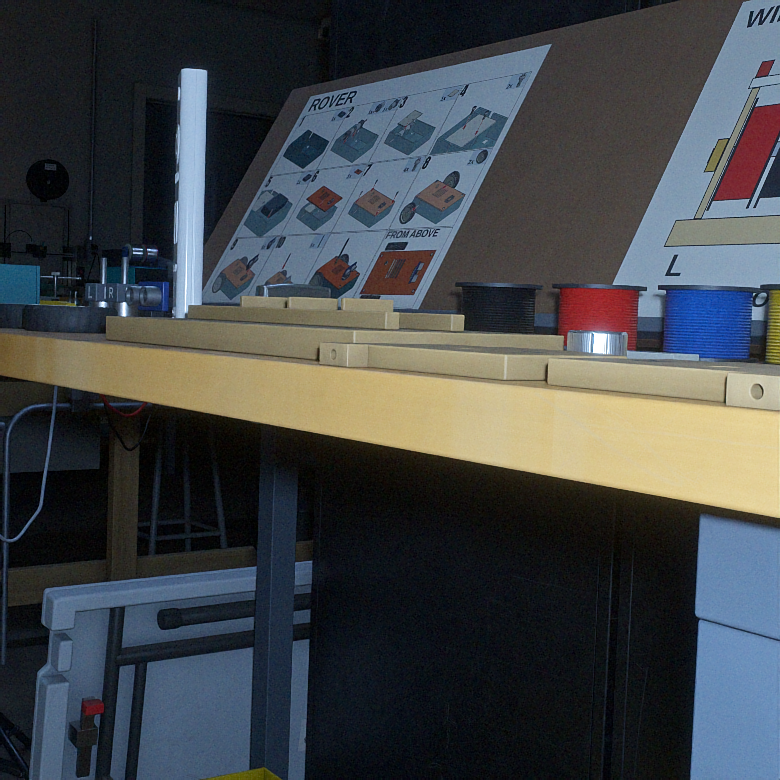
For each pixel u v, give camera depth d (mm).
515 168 1108
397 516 1551
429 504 1499
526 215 1058
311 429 491
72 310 852
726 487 328
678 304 726
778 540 351
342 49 1642
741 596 361
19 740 2421
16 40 6466
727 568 365
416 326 600
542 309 977
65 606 1506
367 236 1234
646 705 1223
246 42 7257
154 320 661
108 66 6771
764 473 319
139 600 1564
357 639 1623
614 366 381
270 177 1472
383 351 477
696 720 377
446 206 1157
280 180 1448
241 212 1481
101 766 1594
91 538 4652
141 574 3290
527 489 1359
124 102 6840
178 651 1619
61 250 6689
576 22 1294
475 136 1185
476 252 1083
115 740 1623
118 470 3188
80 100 6692
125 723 1626
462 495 1448
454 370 443
